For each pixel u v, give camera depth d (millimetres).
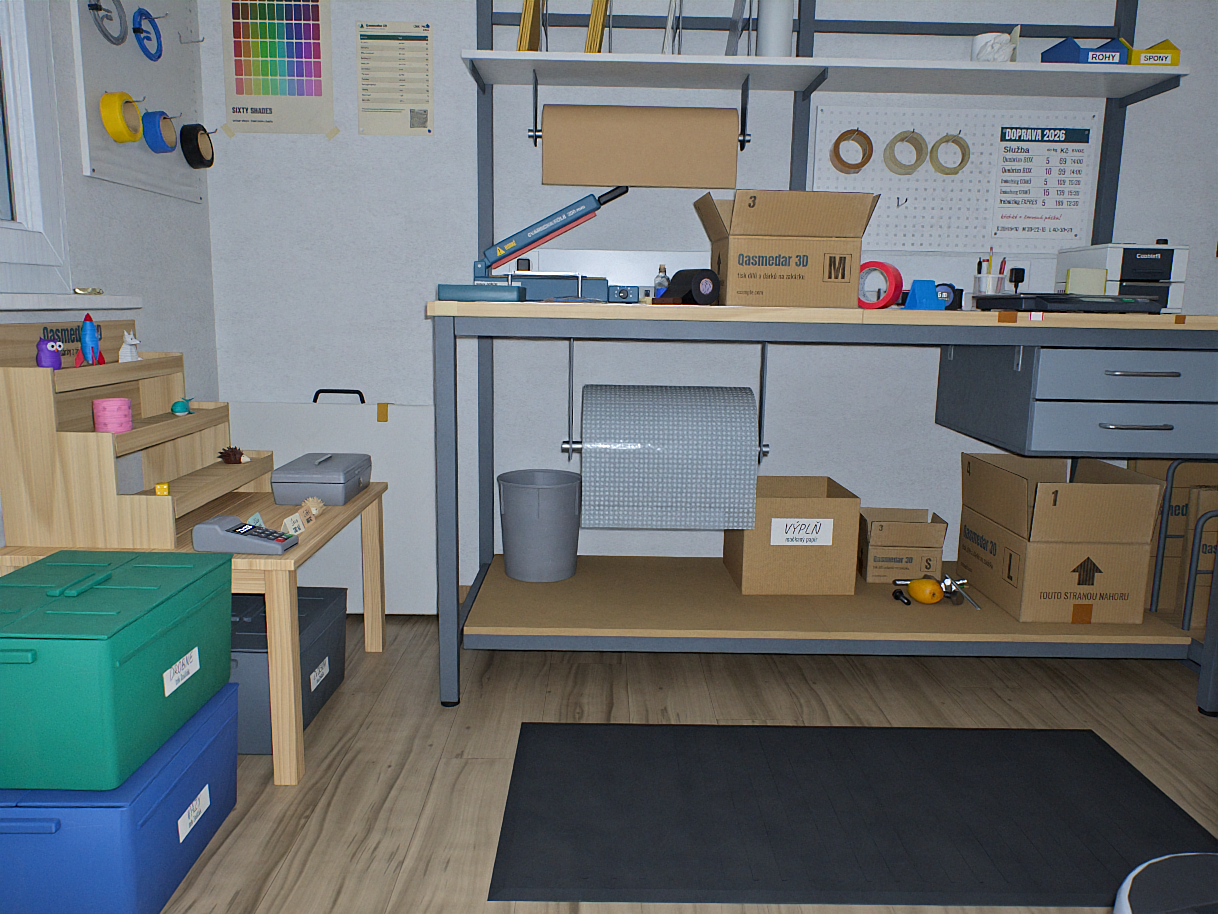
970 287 2553
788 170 2546
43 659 1185
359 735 1900
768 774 1763
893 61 2206
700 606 2265
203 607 1462
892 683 2214
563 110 2303
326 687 2035
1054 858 1509
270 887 1405
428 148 2526
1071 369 1951
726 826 1584
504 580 2447
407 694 2102
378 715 1993
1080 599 2181
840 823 1599
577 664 2295
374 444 2560
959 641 2120
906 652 2123
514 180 2543
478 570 2733
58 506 1659
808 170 2546
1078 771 1797
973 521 2467
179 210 2372
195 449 2158
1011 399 2074
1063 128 2512
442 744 1868
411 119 2512
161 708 1342
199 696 1468
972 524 2473
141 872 1268
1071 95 2462
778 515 2331
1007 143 2517
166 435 1841
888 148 2465
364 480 2209
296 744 1691
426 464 2564
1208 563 2448
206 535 1647
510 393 2644
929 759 1834
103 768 1218
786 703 2092
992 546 2344
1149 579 2595
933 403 2661
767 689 2166
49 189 1781
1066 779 1765
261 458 2092
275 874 1437
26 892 1242
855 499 2334
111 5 2001
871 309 1874
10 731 1208
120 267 2087
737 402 2095
